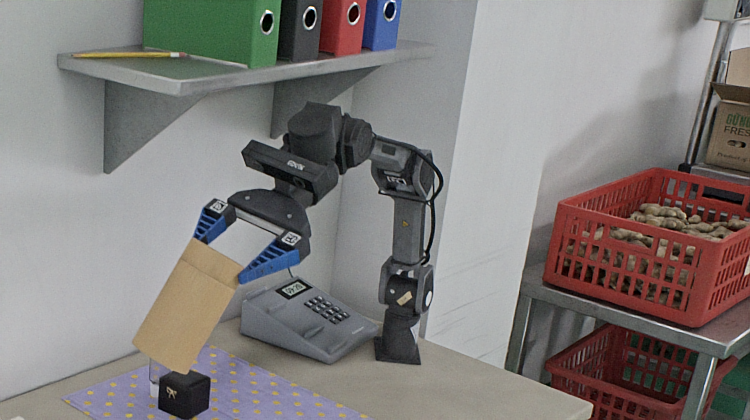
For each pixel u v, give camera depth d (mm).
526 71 2020
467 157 1973
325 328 1895
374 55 1629
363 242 2147
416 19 1922
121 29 1610
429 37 1911
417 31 1927
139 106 1571
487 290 2215
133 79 1422
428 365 1842
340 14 1560
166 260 1855
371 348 1903
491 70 1929
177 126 1764
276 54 1489
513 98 2020
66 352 1758
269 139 1942
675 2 2992
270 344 1906
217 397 1702
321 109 1321
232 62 1476
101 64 1466
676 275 2403
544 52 2045
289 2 1492
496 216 2132
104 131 1650
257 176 1953
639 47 2924
